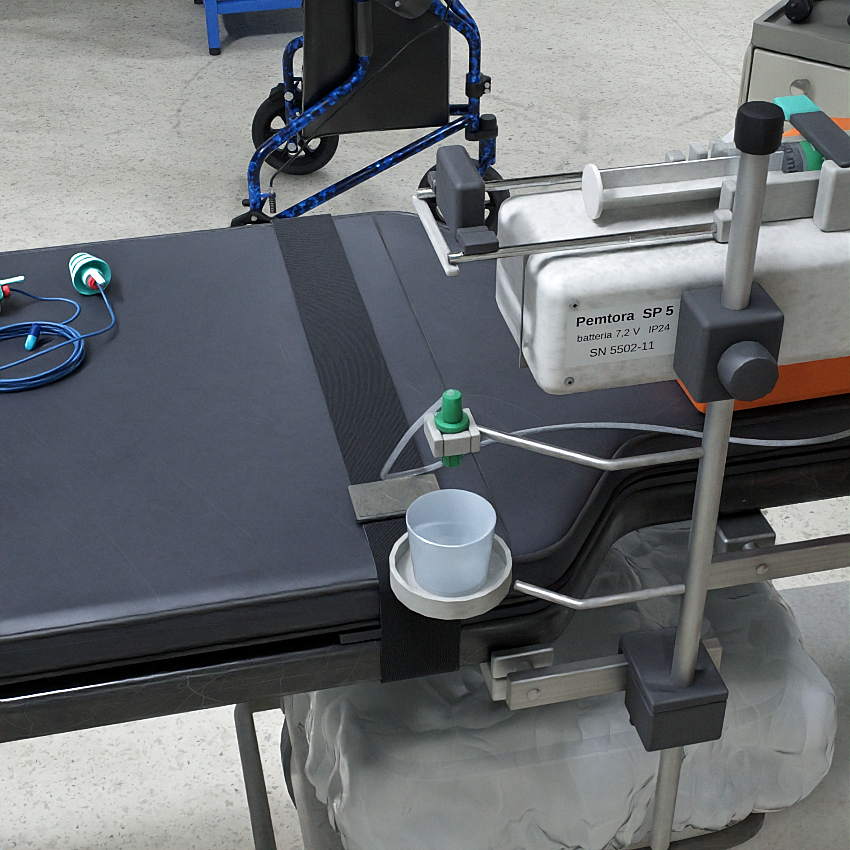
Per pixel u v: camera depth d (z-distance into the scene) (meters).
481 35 3.925
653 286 0.754
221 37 3.917
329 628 0.901
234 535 0.914
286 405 1.027
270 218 2.668
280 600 0.878
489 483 0.956
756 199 0.704
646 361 0.780
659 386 1.044
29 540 0.910
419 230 1.232
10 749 1.927
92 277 1.129
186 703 0.906
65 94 3.620
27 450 0.986
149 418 1.015
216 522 0.924
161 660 0.902
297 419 1.014
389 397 1.031
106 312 1.126
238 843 1.805
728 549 1.054
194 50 3.845
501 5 4.104
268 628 0.885
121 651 0.870
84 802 1.857
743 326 0.735
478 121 2.820
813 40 2.297
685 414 1.022
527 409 1.021
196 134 3.434
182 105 3.566
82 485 0.955
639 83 3.668
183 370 1.063
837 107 2.328
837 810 1.292
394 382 1.050
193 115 3.519
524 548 0.911
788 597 1.475
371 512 0.921
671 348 0.778
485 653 0.940
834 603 1.462
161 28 3.970
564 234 0.778
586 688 0.932
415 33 2.677
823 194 0.769
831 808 1.290
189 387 1.046
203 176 3.260
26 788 1.875
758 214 0.710
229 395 1.037
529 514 0.932
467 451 0.803
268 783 1.881
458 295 1.144
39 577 0.884
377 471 0.964
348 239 1.219
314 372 1.061
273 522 0.924
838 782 1.294
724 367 0.736
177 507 0.936
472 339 1.094
